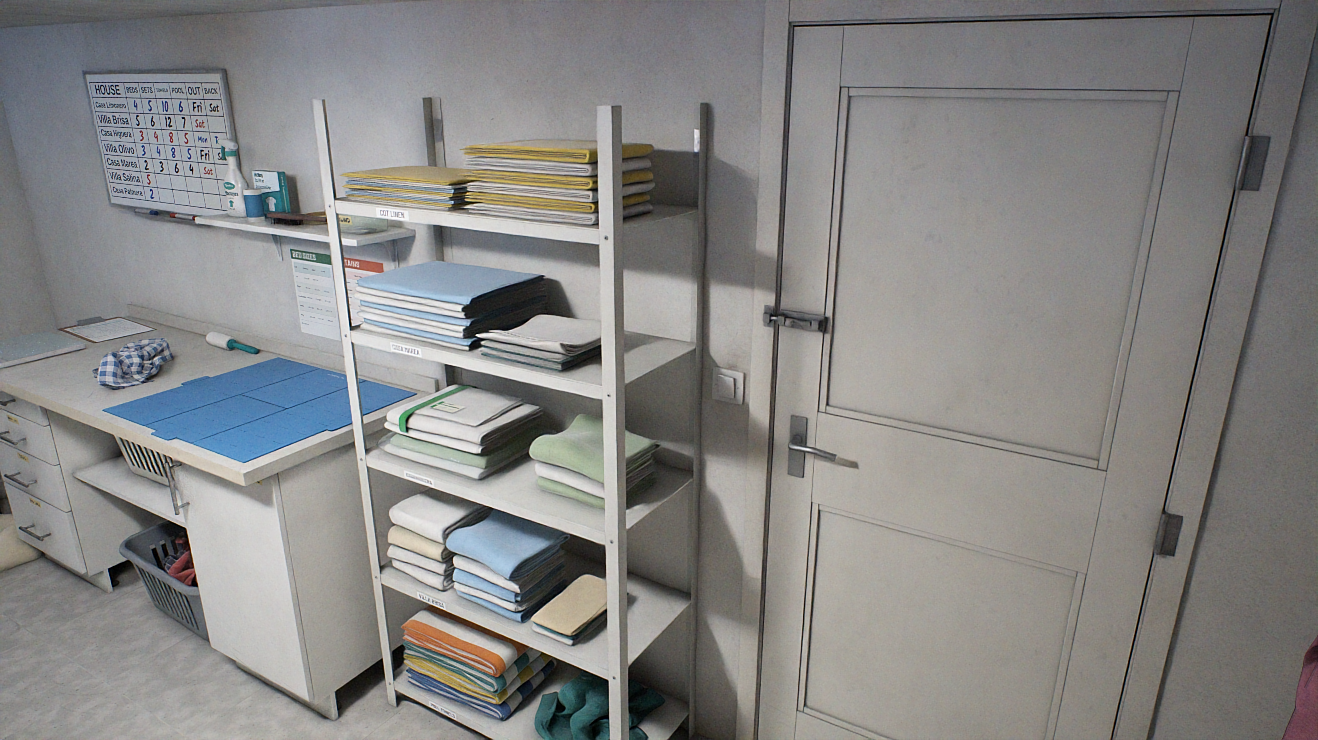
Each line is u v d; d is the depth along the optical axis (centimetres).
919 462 190.0
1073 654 183.9
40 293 386.5
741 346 205.5
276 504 223.2
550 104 214.6
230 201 271.8
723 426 214.8
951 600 196.9
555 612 218.4
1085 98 153.8
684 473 222.3
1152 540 168.8
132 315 350.7
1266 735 167.8
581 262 223.6
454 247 246.1
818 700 225.2
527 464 227.0
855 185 181.2
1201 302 152.9
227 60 275.7
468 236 242.0
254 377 278.5
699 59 190.2
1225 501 160.0
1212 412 156.1
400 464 226.4
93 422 247.8
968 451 183.4
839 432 198.3
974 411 181.6
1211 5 139.4
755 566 220.7
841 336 192.6
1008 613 190.4
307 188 272.7
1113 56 149.4
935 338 181.5
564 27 206.1
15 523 327.4
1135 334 160.0
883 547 202.2
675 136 198.8
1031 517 180.3
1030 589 186.2
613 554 193.0
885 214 179.6
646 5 193.2
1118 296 160.9
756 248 195.0
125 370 276.6
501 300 211.3
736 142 191.2
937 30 163.1
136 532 321.1
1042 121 159.2
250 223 260.7
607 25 199.8
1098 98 152.7
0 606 307.3
